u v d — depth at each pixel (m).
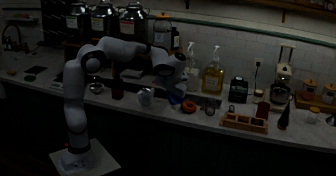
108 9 2.014
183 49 2.163
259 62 1.988
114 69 2.159
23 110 2.236
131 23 1.929
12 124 2.399
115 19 2.051
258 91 1.866
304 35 1.833
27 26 2.589
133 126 1.863
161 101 1.875
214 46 1.886
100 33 2.042
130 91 2.088
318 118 1.731
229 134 1.606
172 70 1.479
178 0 2.037
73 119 1.310
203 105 1.850
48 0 2.359
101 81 2.115
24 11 2.525
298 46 1.857
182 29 2.097
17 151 2.561
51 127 2.185
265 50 1.955
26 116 2.255
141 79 2.174
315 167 1.547
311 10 1.557
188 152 1.816
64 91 1.324
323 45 1.786
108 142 2.010
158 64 1.459
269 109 1.687
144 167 2.010
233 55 2.052
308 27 1.799
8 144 2.641
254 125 1.570
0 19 2.556
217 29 2.009
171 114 1.733
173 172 1.926
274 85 1.869
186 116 1.719
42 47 2.631
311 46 1.822
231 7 1.932
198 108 1.812
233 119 1.681
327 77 1.867
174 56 1.465
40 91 1.987
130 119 1.845
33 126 2.276
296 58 1.898
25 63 2.393
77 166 1.467
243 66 2.061
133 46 1.383
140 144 1.912
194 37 2.093
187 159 1.844
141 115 1.755
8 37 2.638
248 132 1.581
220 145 1.881
